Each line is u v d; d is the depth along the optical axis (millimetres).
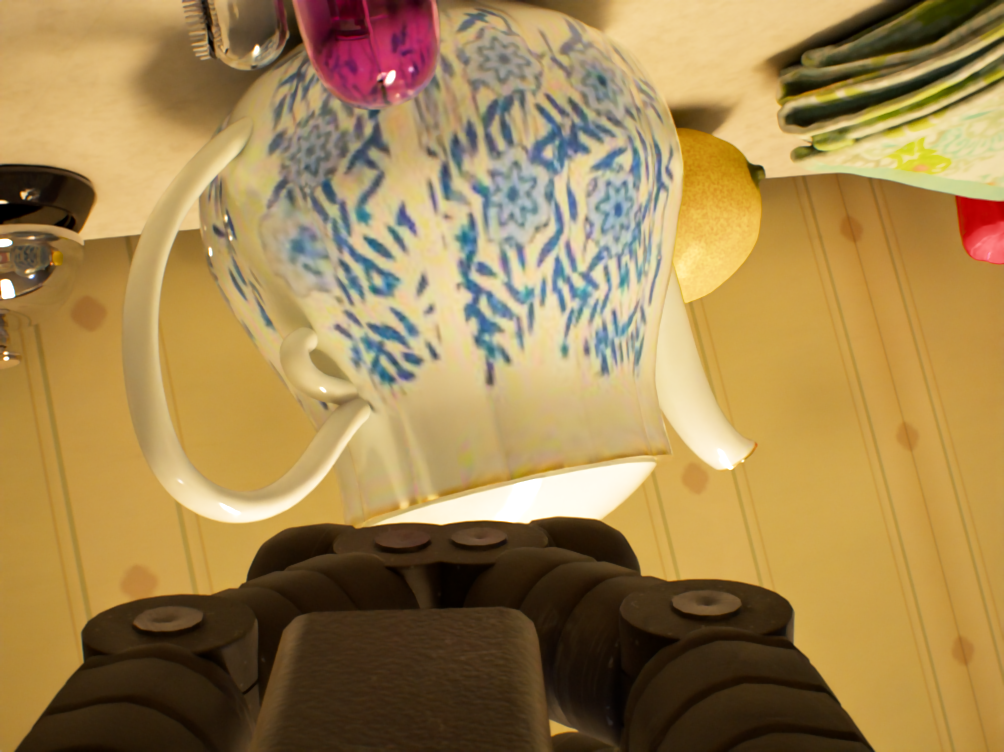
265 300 436
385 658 79
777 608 154
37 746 127
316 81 419
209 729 137
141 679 138
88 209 545
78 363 610
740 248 612
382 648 80
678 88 589
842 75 563
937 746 735
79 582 589
